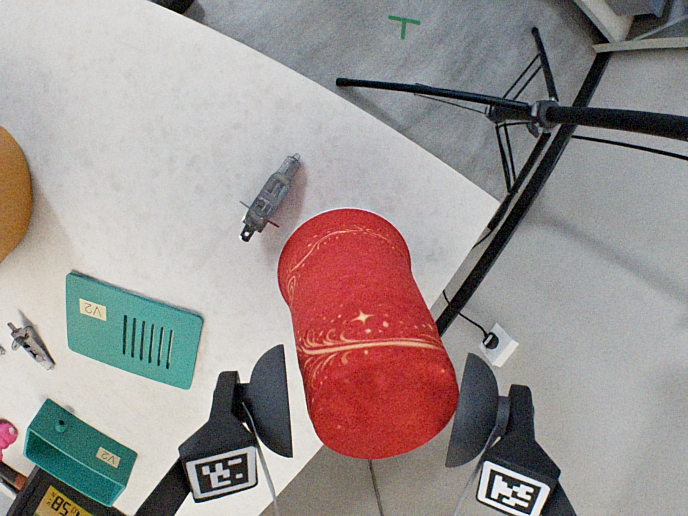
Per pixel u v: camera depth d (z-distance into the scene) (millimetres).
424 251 206
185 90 158
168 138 165
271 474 265
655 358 457
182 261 189
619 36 751
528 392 94
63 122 152
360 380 95
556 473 60
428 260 209
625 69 757
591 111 438
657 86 631
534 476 62
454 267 213
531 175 1003
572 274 731
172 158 169
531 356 737
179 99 159
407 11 798
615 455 435
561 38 856
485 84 889
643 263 560
